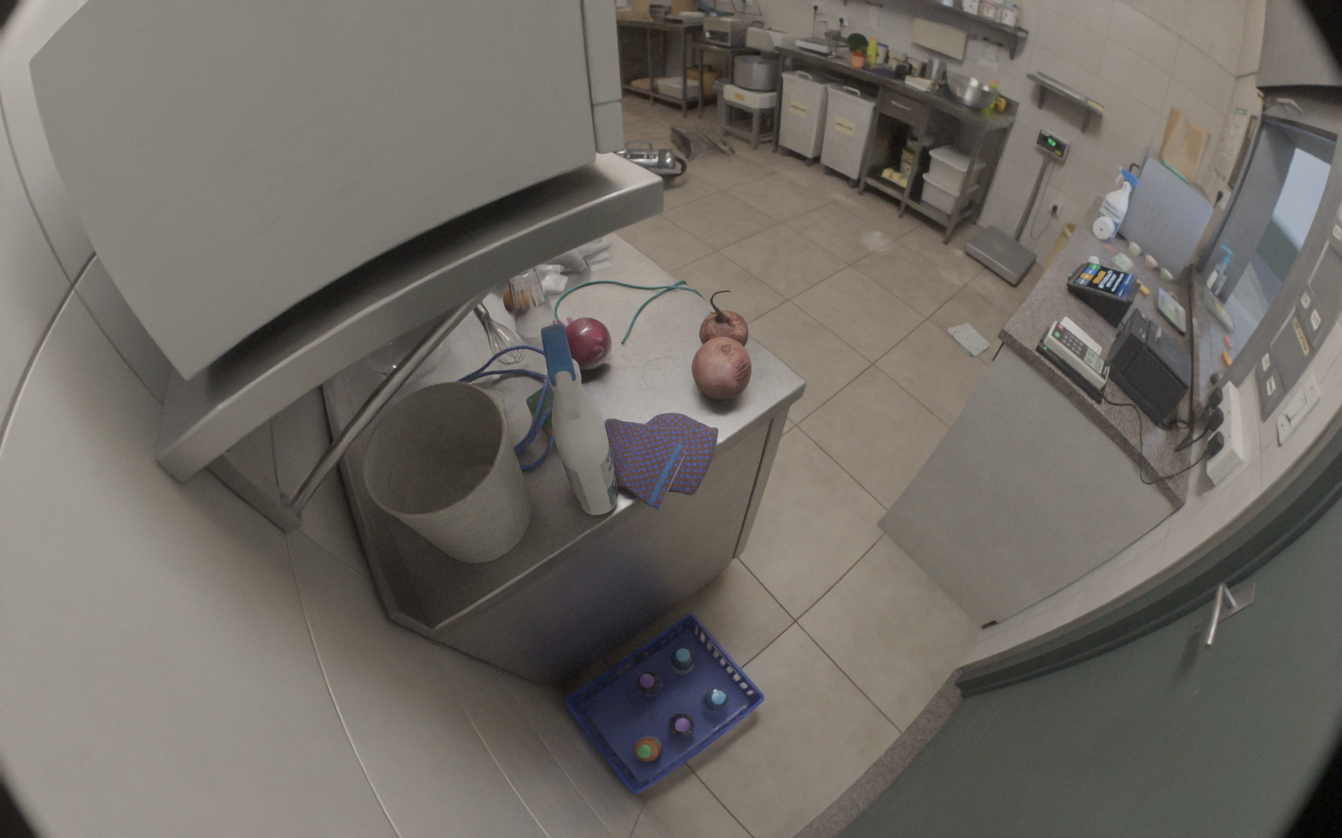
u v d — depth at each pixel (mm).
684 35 3268
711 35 3162
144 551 135
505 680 747
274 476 358
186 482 206
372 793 204
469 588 550
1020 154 2201
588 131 284
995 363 851
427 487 603
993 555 1071
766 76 2944
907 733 1058
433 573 561
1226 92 672
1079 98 1537
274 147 165
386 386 328
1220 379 509
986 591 1143
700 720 1135
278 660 213
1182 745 209
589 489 551
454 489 633
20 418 59
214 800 84
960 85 1898
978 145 2000
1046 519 870
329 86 165
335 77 164
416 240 281
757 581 1403
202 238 161
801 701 1162
